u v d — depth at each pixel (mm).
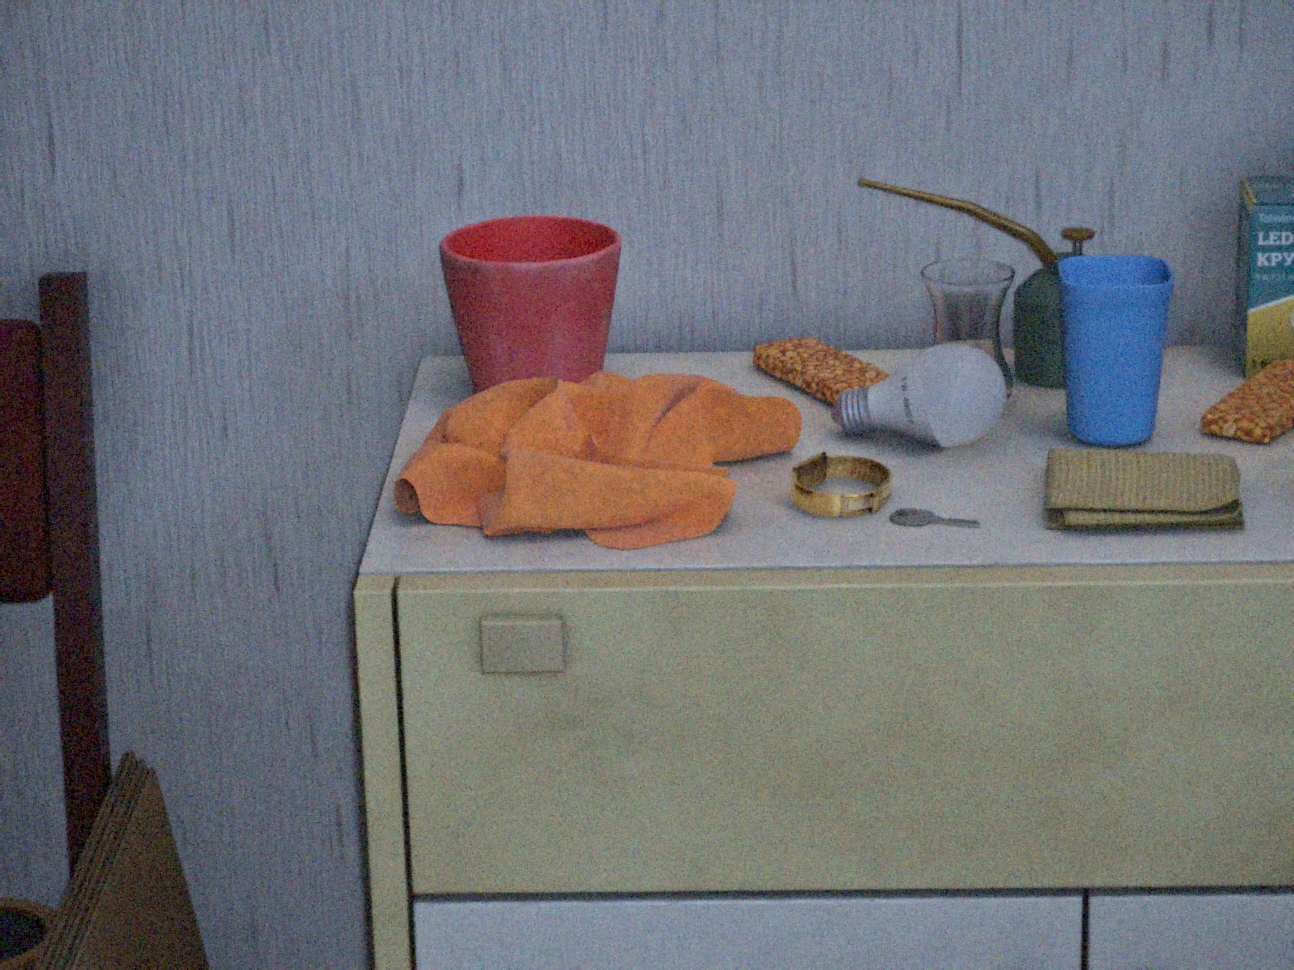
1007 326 2094
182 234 2086
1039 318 1987
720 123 2054
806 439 1920
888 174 2062
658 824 1754
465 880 1769
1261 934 1768
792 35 2034
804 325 2097
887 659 1719
